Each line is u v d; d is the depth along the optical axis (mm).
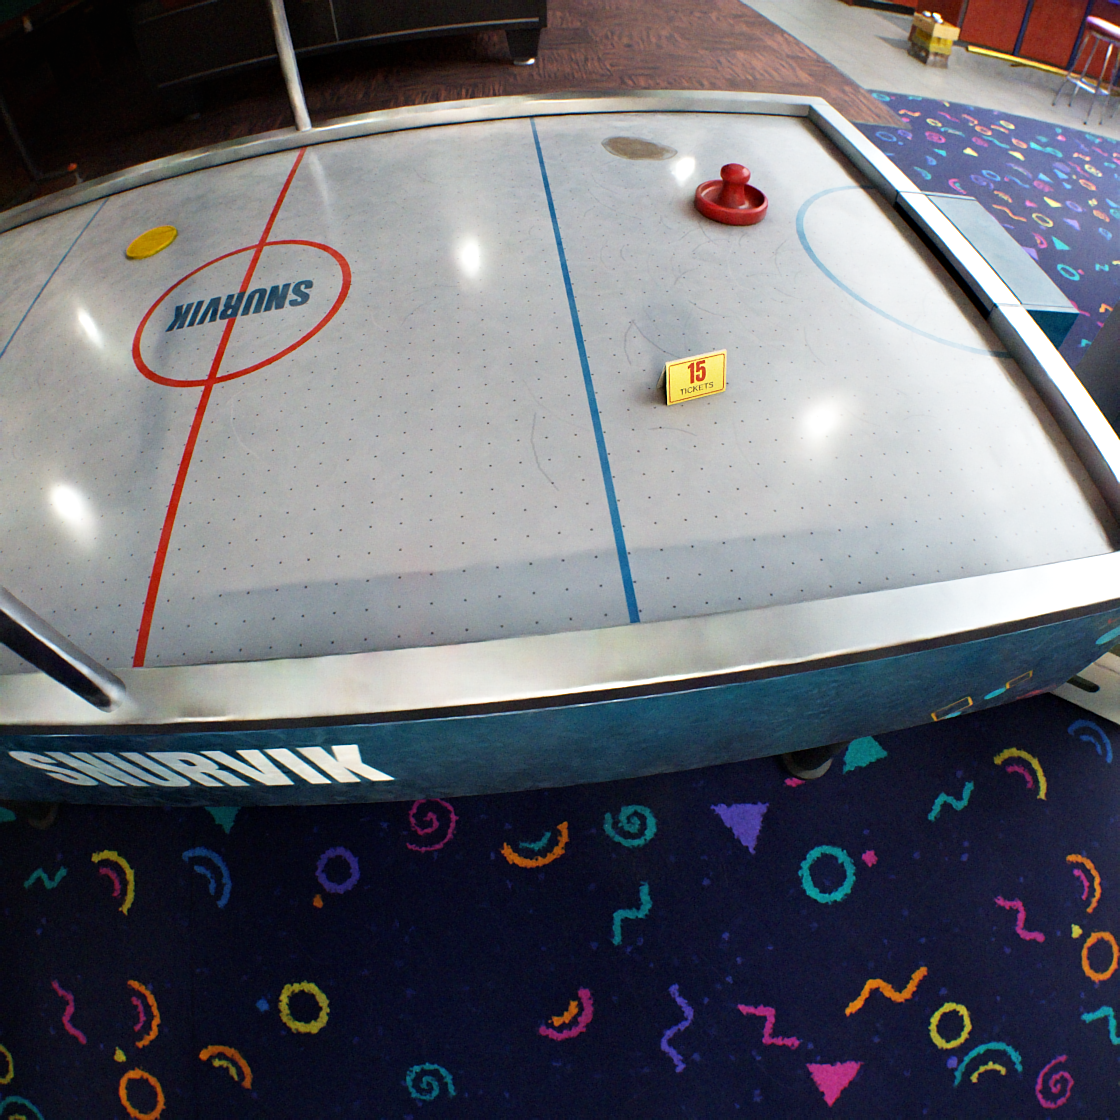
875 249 752
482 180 846
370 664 428
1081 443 553
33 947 930
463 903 1043
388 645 466
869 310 678
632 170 857
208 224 829
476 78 3147
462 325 661
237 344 662
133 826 1091
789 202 813
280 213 826
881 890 1025
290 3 2687
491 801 1144
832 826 1098
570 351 634
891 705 564
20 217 916
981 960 931
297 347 653
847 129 921
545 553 507
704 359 573
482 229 768
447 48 3555
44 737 421
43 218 933
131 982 922
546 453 562
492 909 1037
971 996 897
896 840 1074
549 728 475
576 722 470
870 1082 835
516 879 1066
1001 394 607
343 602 486
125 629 473
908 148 2702
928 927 978
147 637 469
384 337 655
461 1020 930
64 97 4222
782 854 1076
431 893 1051
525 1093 861
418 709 415
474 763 534
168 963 951
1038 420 588
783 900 1030
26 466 577
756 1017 920
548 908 1038
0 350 703
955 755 1155
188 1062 851
